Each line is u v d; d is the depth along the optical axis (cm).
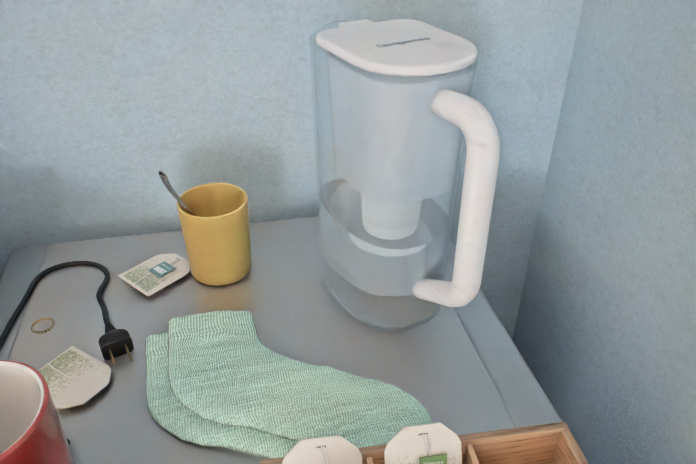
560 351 79.9
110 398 47.4
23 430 37.8
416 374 49.8
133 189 67.8
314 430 43.2
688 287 55.3
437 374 49.8
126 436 44.5
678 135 54.5
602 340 70.0
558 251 77.6
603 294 68.8
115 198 67.9
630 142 61.2
